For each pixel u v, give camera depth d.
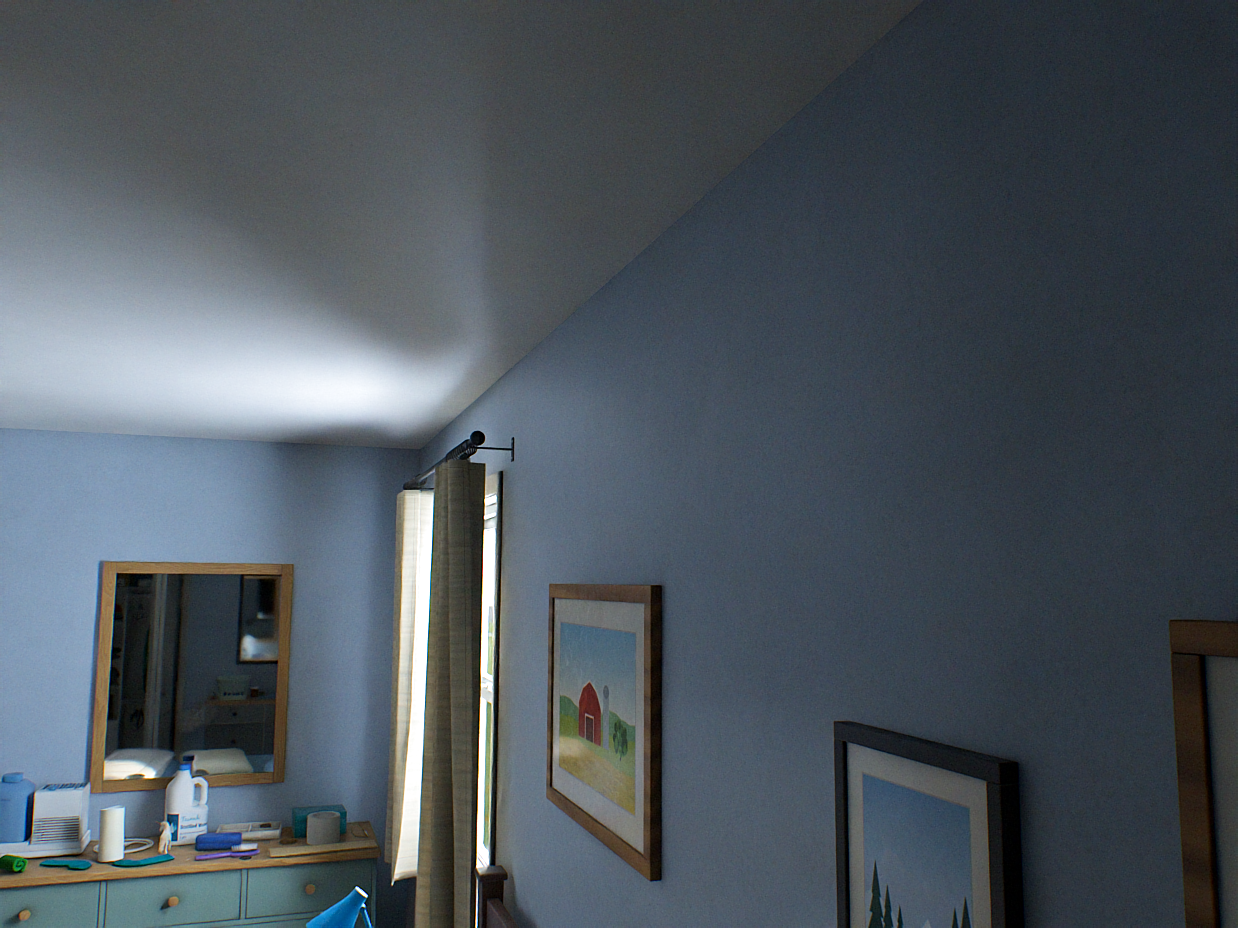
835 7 0.997
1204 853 0.627
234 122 1.258
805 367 1.175
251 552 4.099
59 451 3.902
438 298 2.037
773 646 1.220
